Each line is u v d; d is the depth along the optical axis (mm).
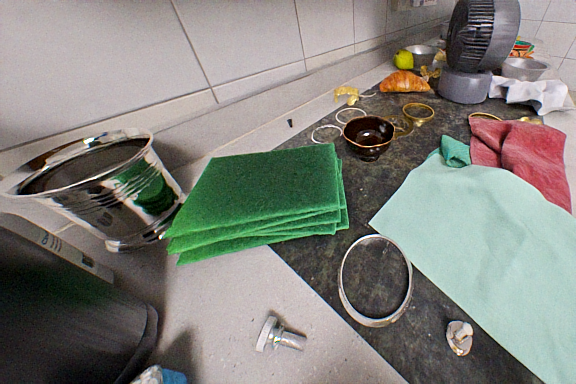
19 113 197
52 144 218
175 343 158
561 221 224
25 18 186
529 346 159
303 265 203
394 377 146
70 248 164
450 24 498
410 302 181
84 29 213
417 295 185
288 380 144
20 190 158
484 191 248
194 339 160
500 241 215
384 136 341
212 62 319
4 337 87
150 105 274
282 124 415
